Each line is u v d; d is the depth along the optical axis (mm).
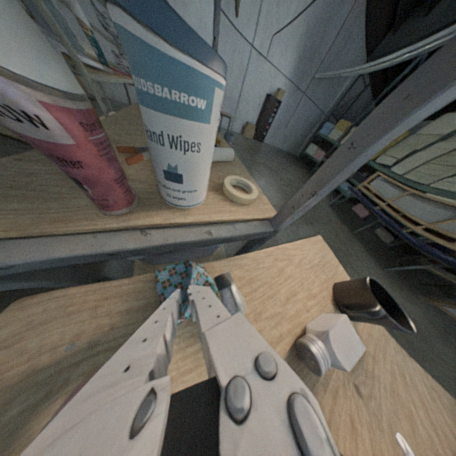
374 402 125
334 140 4365
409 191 1694
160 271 138
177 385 88
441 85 84
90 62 574
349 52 3545
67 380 75
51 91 67
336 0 2813
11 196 132
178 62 70
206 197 265
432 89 86
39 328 83
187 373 95
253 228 271
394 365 161
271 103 4122
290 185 2824
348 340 118
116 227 161
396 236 3560
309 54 3302
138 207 191
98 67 622
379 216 2049
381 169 3174
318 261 260
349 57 3637
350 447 100
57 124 74
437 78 85
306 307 178
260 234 285
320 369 100
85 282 241
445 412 150
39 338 81
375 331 189
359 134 121
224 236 230
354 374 135
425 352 1074
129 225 168
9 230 112
